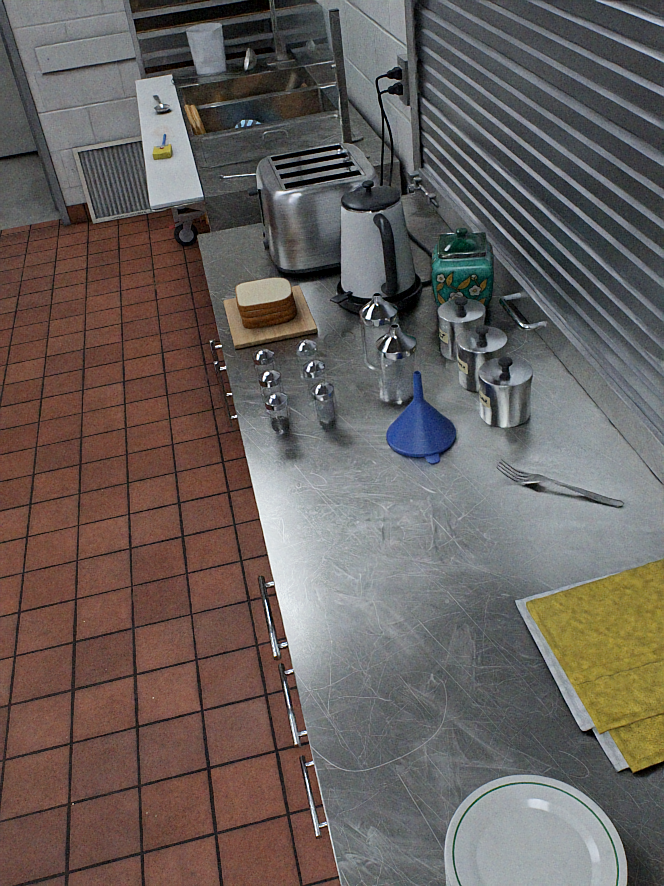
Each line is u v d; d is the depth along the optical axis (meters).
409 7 2.046
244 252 2.112
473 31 1.742
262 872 1.816
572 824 0.845
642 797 0.920
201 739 2.088
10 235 4.768
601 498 1.284
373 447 1.447
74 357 3.622
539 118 1.501
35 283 4.240
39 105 4.436
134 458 3.016
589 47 1.292
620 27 1.194
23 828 1.955
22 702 2.234
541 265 1.614
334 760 0.995
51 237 4.681
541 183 1.554
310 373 1.529
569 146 1.410
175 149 2.917
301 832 1.876
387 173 2.614
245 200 2.569
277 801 1.939
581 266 1.453
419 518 1.298
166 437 3.095
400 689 1.061
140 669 2.278
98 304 3.985
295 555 1.265
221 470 2.909
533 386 1.536
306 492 1.374
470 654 1.091
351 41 2.977
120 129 4.584
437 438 1.412
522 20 1.511
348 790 0.963
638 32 1.153
